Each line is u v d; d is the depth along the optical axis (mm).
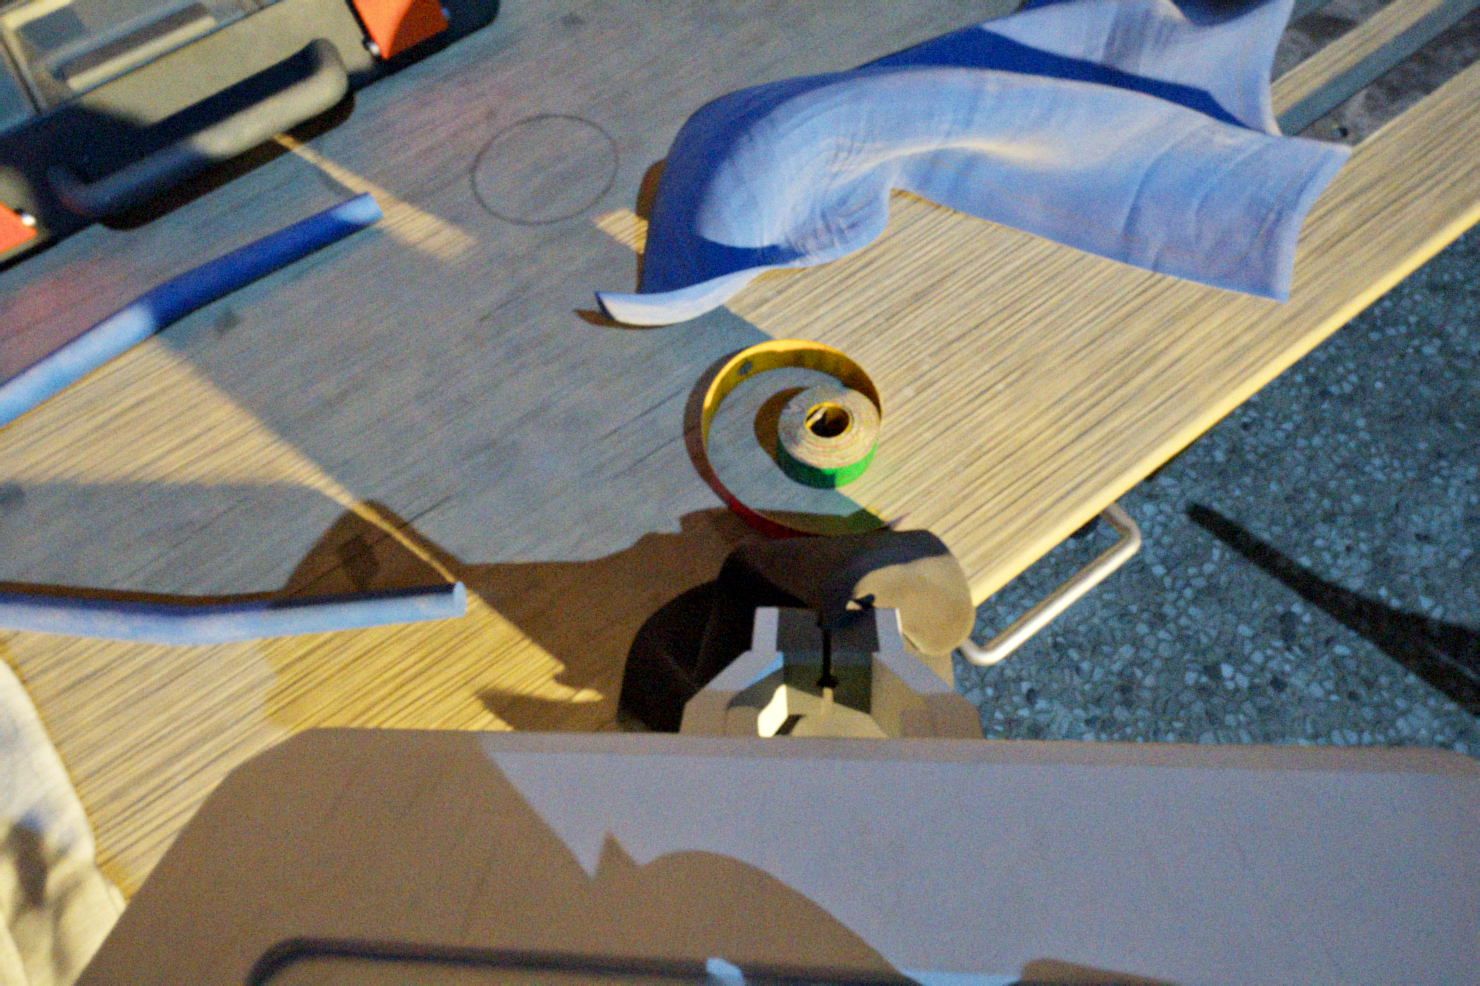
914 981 89
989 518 261
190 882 106
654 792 114
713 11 372
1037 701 1054
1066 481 264
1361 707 1028
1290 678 1048
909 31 358
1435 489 1141
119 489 286
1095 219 306
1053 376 281
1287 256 294
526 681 249
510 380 295
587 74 360
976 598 255
